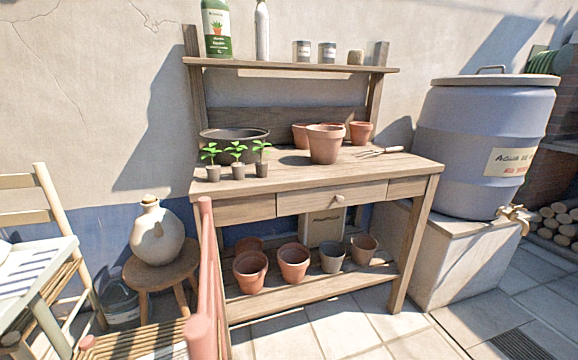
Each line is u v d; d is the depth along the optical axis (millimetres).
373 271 1102
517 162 947
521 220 975
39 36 760
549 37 1450
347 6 1017
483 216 1057
